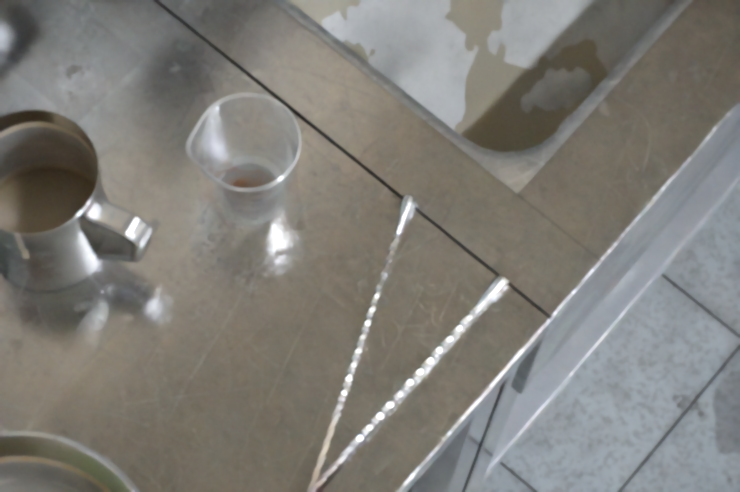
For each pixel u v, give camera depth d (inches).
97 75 58.56
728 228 91.67
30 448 51.67
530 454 87.49
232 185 57.29
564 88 67.27
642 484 87.18
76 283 56.23
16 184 57.12
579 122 58.61
